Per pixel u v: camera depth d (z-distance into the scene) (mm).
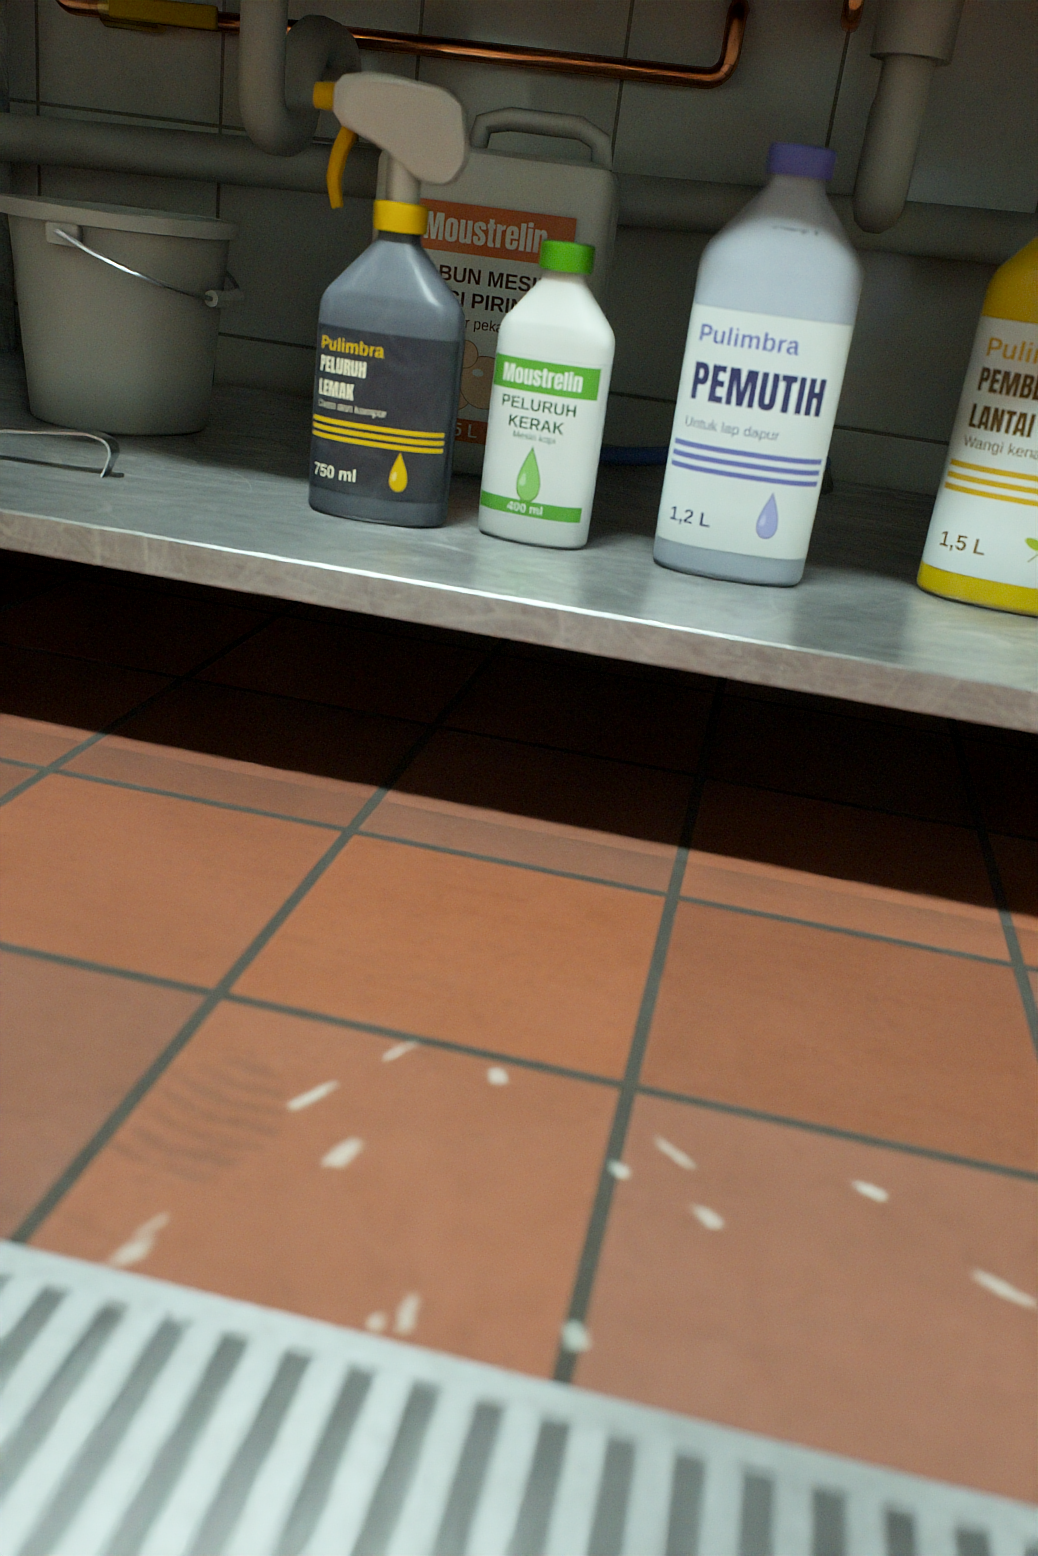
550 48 1281
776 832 906
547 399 868
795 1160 584
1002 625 864
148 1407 425
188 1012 631
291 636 1167
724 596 845
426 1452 422
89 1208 506
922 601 898
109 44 1360
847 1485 430
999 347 847
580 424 872
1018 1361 492
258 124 1096
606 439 1402
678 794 947
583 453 881
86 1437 413
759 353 825
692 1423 445
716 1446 438
